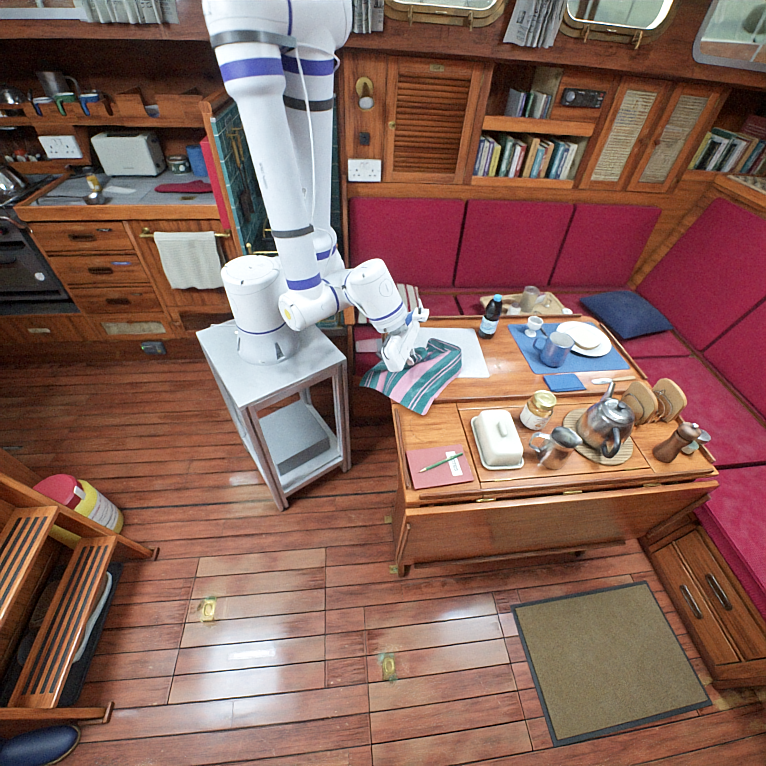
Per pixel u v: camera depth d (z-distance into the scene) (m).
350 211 1.693
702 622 1.214
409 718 1.092
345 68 1.349
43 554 1.273
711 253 1.725
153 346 1.999
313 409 1.751
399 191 1.706
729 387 1.591
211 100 1.072
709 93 1.518
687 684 1.167
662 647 1.241
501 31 1.225
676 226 1.983
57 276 1.670
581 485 0.871
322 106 0.748
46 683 0.910
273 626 1.242
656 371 1.627
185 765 0.986
